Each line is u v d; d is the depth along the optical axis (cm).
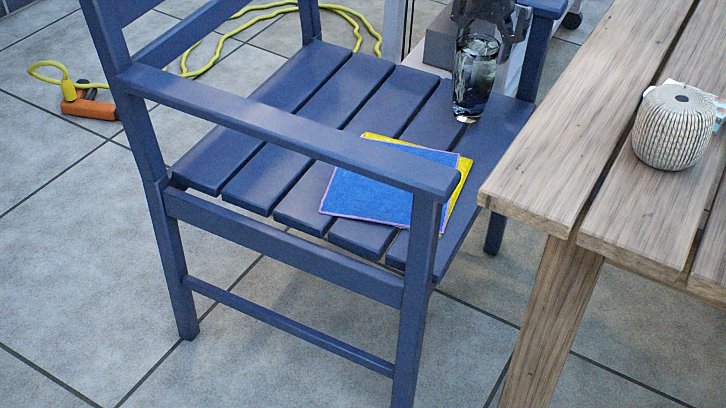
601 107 84.8
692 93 74.2
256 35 235.9
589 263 81.2
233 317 152.4
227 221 115.6
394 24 167.2
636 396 141.7
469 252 168.4
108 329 149.0
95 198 177.3
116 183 181.6
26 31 232.9
